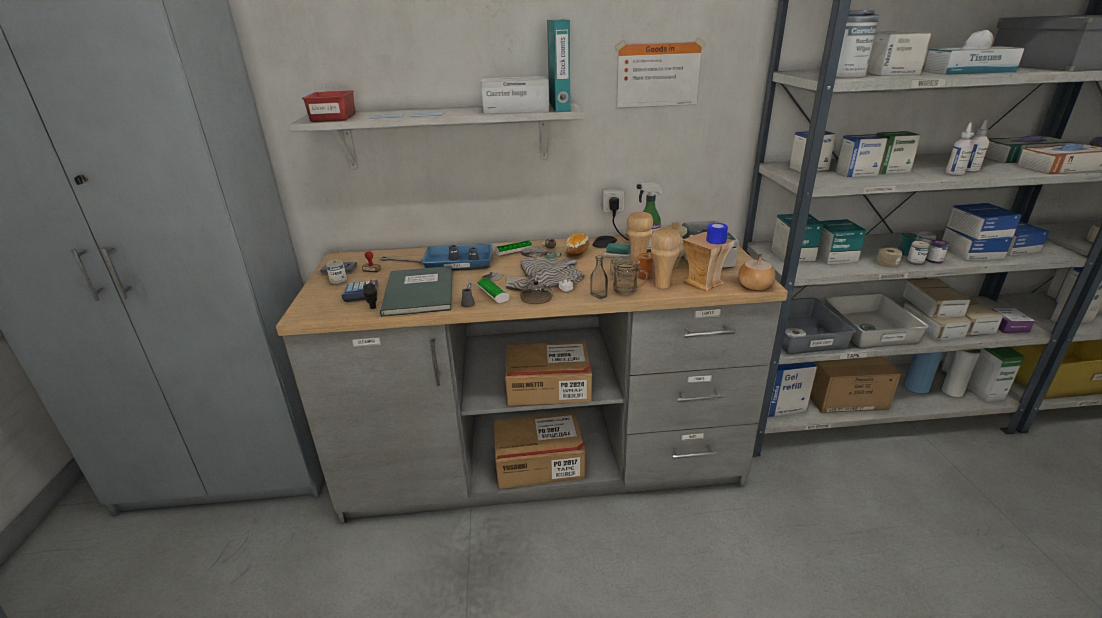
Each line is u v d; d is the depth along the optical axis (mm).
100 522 2157
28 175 1553
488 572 1914
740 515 2098
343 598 1844
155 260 1700
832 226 2073
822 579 1854
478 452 2302
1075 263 2061
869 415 2359
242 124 1795
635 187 2181
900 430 2489
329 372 1776
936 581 1836
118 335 1805
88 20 1396
